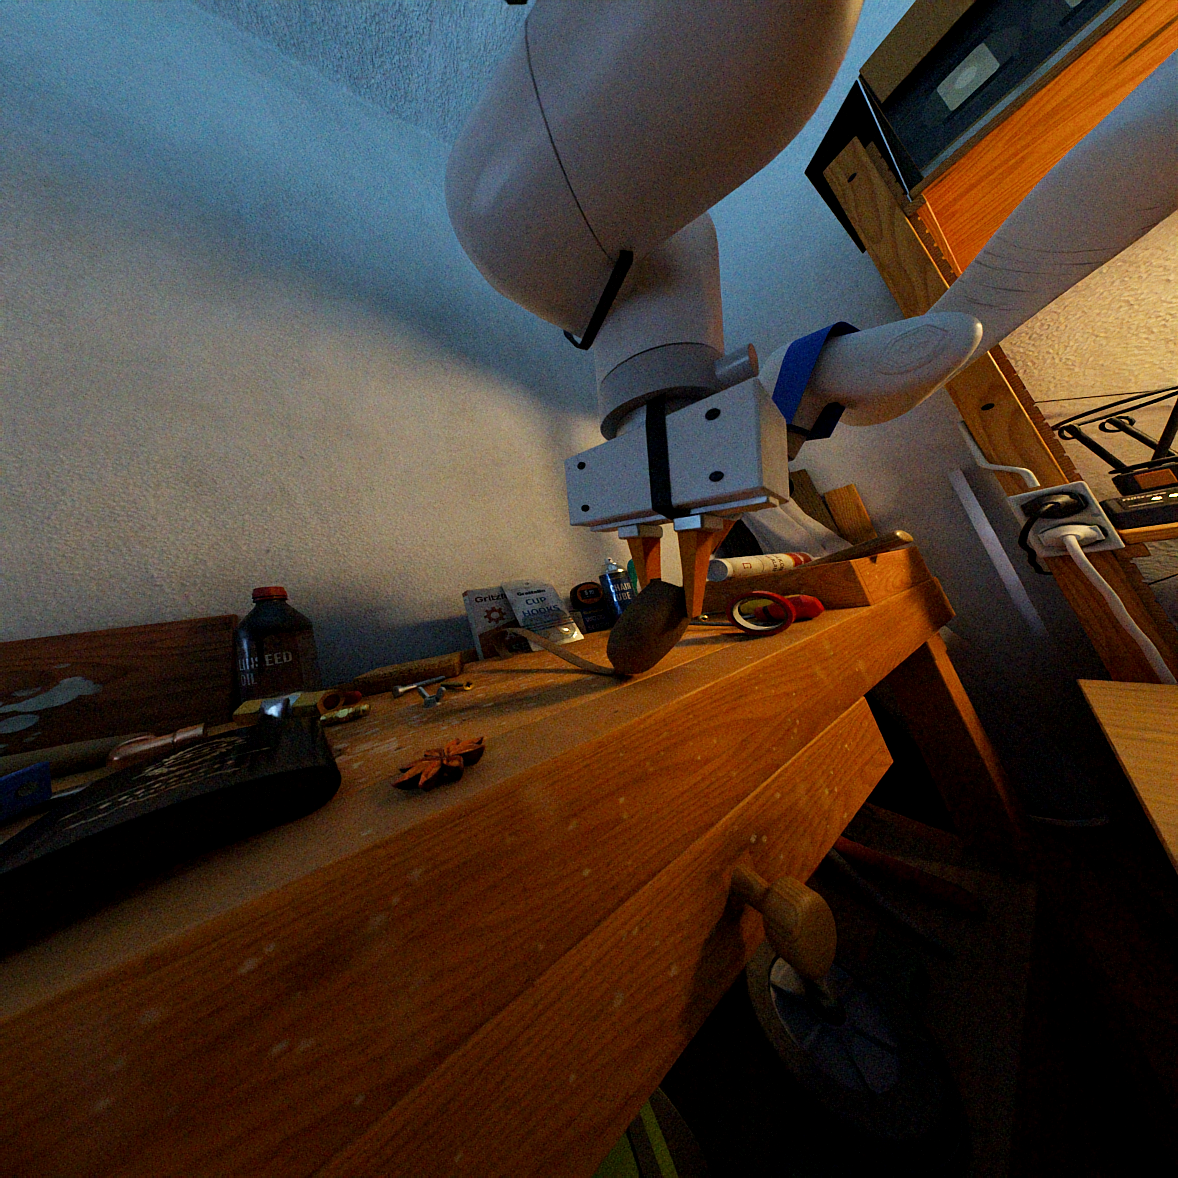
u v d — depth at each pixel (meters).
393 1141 0.081
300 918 0.083
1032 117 0.363
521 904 0.107
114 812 0.098
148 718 0.351
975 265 0.249
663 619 0.177
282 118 0.681
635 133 0.092
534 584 0.521
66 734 0.324
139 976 0.070
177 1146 0.066
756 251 1.000
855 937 0.319
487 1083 0.092
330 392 0.599
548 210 0.112
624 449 0.171
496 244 0.124
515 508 0.726
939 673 0.375
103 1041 0.065
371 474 0.594
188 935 0.074
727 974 0.137
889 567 0.393
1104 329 0.567
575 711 0.173
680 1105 0.235
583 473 0.196
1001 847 0.358
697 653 0.257
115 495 0.423
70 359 0.441
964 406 0.423
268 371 0.559
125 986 0.068
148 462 0.450
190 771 0.123
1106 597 0.303
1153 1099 0.311
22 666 0.339
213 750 0.147
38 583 0.372
